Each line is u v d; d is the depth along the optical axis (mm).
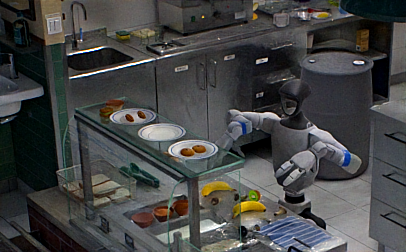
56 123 5668
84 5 6216
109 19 6360
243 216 4028
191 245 3193
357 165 4137
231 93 6426
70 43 6229
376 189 5299
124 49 6124
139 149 3457
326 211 6110
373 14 2095
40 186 6107
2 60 6009
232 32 6320
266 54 6479
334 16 6756
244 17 6549
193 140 3460
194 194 3271
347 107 6252
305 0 7083
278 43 6506
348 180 6514
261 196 4194
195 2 6265
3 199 6290
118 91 5902
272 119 4353
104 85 5828
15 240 4157
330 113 6266
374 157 5243
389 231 5313
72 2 5964
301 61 6363
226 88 6386
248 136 6653
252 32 6335
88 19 6270
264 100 6618
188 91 6212
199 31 6457
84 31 6259
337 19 6708
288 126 4287
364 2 2116
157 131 3564
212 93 6332
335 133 6327
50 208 4105
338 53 6516
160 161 3380
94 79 5746
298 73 6710
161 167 3330
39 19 5411
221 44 6202
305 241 3832
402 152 5048
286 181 4001
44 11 5366
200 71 6210
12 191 6395
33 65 5656
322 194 6326
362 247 5695
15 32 5479
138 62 5888
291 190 4423
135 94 5983
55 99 5606
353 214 6071
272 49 6438
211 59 6223
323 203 6210
